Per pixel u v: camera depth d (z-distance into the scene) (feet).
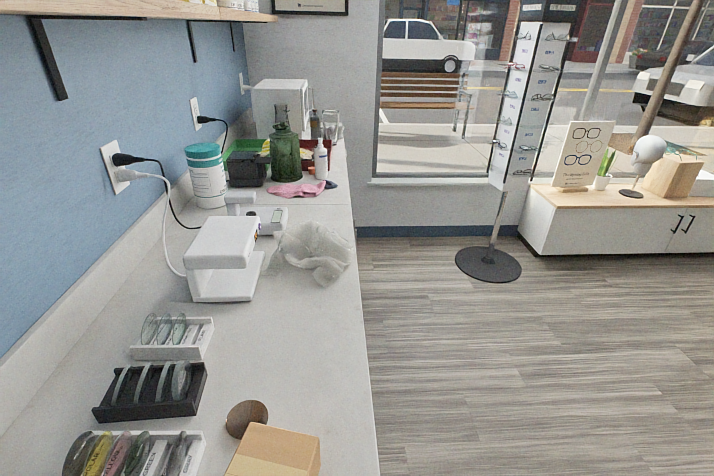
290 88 5.849
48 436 1.799
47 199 2.176
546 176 9.313
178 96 4.059
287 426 1.875
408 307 7.238
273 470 1.470
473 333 6.658
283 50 7.291
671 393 5.622
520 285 7.931
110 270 2.691
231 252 2.508
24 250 2.008
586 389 5.661
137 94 3.201
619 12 7.530
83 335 2.382
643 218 8.275
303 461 1.503
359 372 2.177
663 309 7.333
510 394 5.560
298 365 2.212
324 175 4.840
